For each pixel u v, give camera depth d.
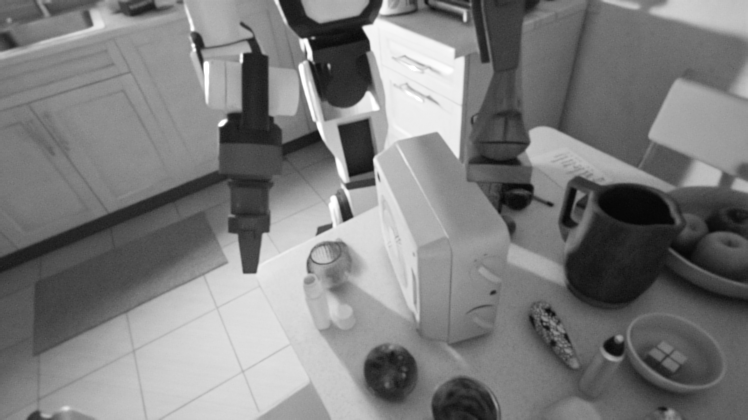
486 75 1.191
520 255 0.735
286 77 0.560
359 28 0.874
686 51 1.090
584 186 0.600
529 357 0.595
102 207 1.980
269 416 0.838
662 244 0.533
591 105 1.397
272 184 0.582
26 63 1.540
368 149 1.015
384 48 1.435
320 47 0.841
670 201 0.549
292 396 0.863
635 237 0.528
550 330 0.583
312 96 0.924
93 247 2.026
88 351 1.580
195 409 1.364
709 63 1.058
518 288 0.684
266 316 1.608
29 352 1.607
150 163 1.986
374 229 0.825
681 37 1.086
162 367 1.494
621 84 1.278
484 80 1.198
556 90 1.413
